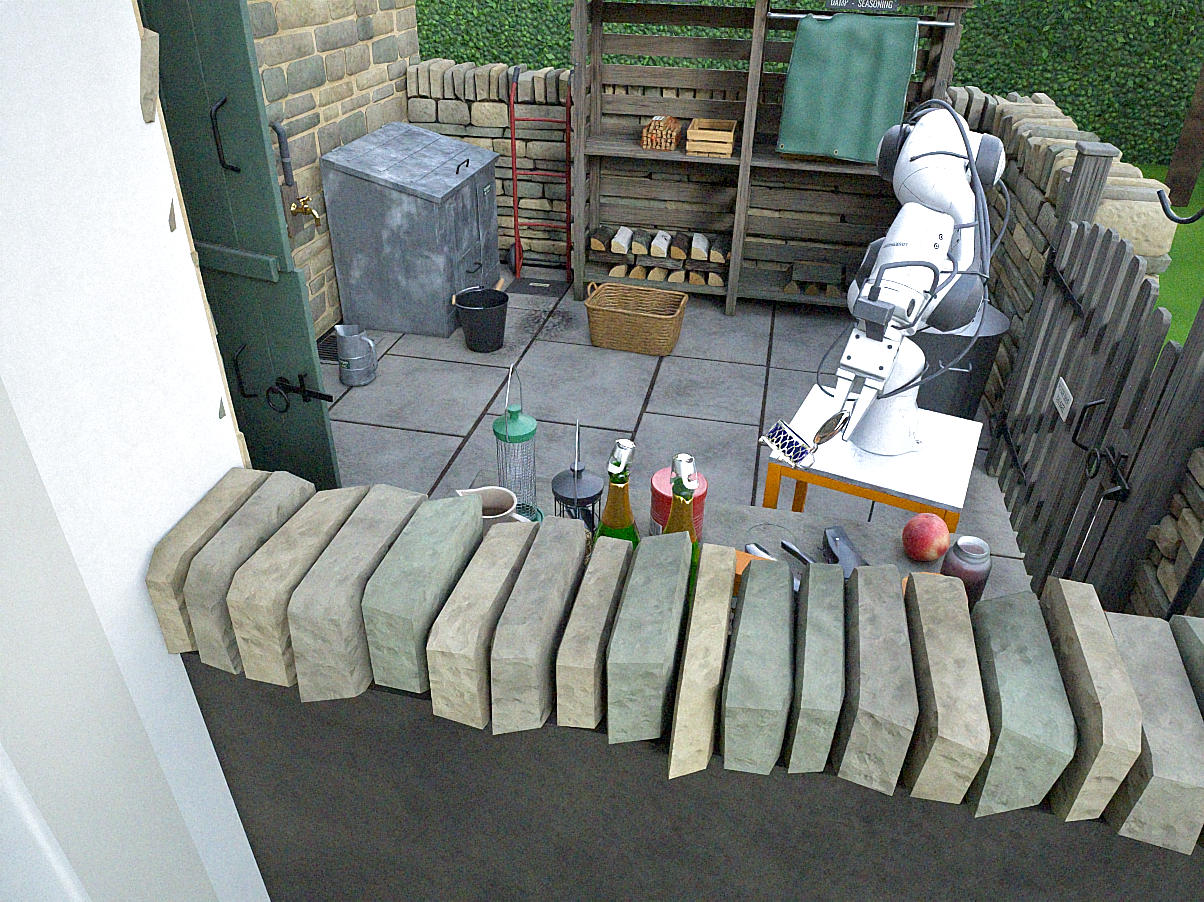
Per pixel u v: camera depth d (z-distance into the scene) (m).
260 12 3.329
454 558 1.097
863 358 1.154
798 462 1.174
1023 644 0.991
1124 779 0.914
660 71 4.267
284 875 1.435
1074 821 0.964
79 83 0.872
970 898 1.076
